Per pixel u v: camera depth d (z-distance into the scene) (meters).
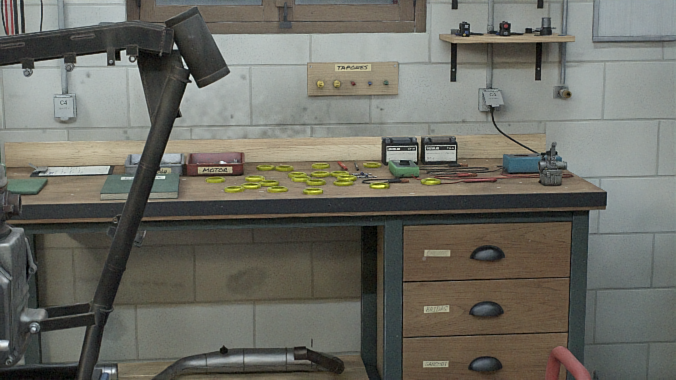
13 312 1.744
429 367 3.367
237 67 3.757
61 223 3.188
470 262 3.320
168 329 3.897
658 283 4.040
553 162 3.349
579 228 3.333
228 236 3.858
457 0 3.783
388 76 3.799
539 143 3.884
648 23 3.849
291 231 3.876
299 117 3.807
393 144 3.722
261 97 3.783
